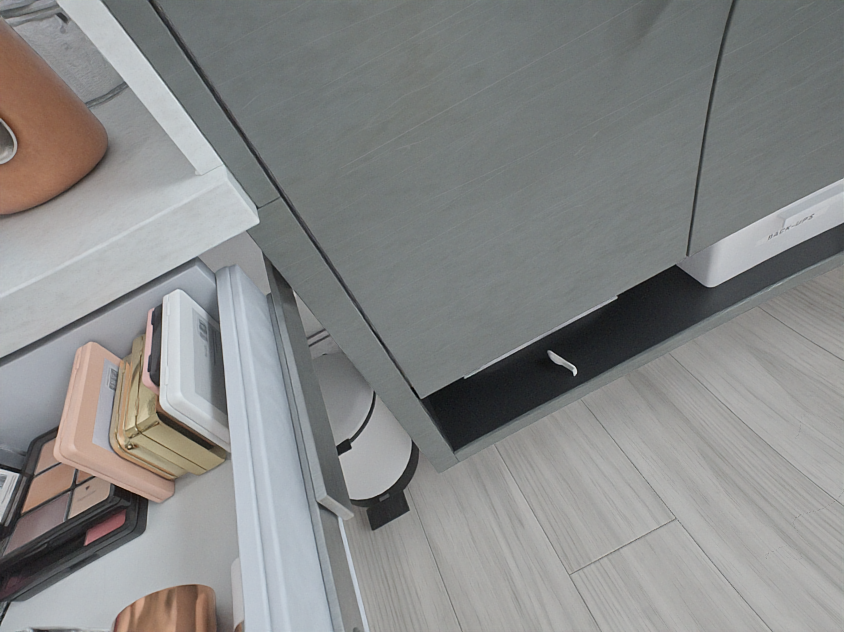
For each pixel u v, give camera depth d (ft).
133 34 0.774
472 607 2.517
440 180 1.142
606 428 2.852
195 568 0.895
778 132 1.450
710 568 2.294
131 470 0.933
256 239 1.076
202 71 0.889
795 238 2.114
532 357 2.257
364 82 0.938
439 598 2.595
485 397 2.208
